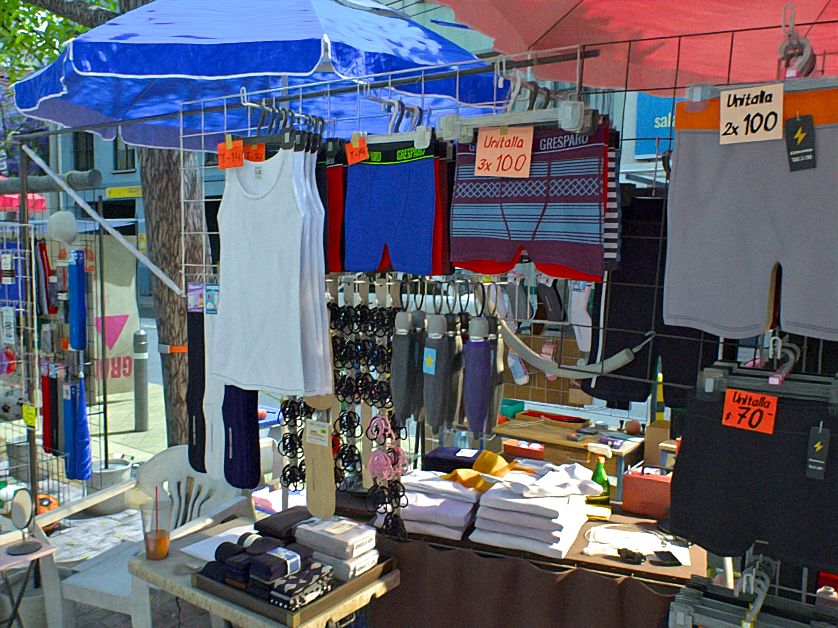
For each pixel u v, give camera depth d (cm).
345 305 184.5
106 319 759.7
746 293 119.8
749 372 134.9
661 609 205.5
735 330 120.7
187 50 212.7
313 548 227.5
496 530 228.9
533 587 218.2
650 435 372.1
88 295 436.9
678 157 124.3
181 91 344.6
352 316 183.2
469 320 171.8
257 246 176.7
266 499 364.2
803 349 140.3
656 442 370.4
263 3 235.9
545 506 222.0
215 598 210.4
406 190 167.2
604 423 401.0
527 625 222.9
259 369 179.1
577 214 144.2
